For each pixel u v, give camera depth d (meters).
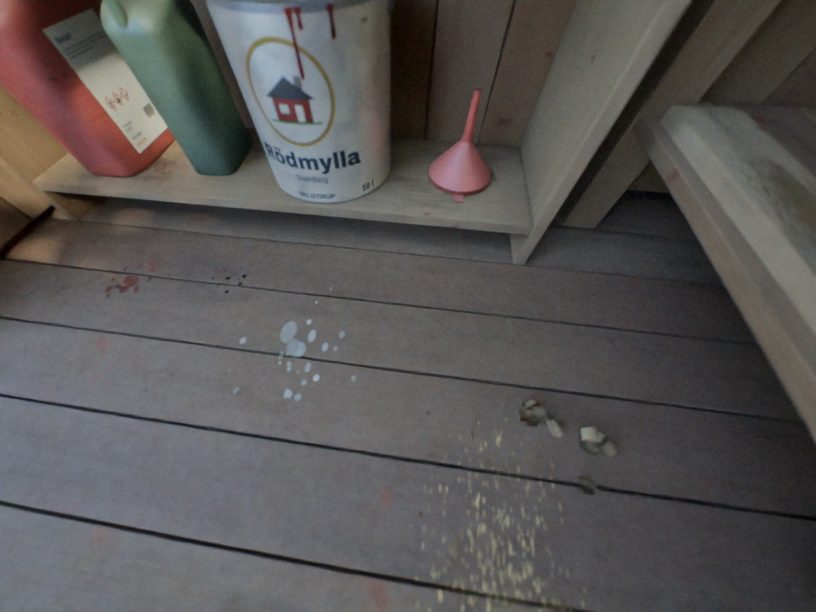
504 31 0.436
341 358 0.441
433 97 0.527
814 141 0.367
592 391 0.413
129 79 0.487
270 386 0.420
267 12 0.282
